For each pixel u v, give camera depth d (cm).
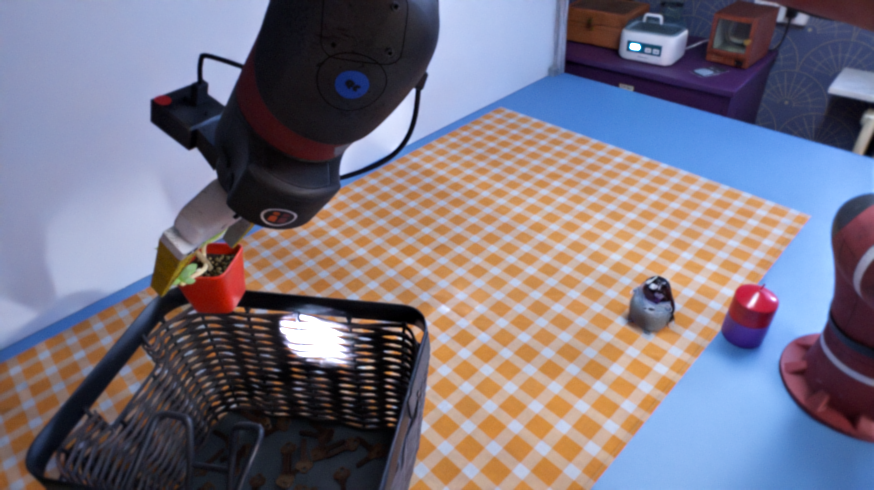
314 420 85.8
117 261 115.0
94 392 67.0
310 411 85.0
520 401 88.9
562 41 189.5
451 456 82.0
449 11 151.8
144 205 114.3
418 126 161.5
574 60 198.3
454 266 116.6
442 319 104.6
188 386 81.7
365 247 123.9
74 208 105.0
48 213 102.1
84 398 65.5
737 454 79.2
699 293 105.5
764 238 117.1
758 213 124.2
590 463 79.7
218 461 82.2
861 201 66.6
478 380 92.8
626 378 91.0
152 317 76.3
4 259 100.0
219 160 40.0
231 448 57.6
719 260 112.6
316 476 79.3
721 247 115.8
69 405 63.4
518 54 180.4
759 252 113.7
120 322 109.6
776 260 111.5
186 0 104.1
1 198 95.9
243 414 86.3
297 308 76.7
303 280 116.2
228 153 36.0
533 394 89.8
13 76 90.1
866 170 135.4
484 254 119.1
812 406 83.2
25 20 88.3
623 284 108.9
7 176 95.2
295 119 31.0
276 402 86.2
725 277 108.5
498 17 166.6
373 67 28.5
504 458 81.2
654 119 164.3
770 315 89.2
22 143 94.8
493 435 84.3
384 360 77.5
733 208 126.4
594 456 80.5
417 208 134.9
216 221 40.3
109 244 112.4
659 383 89.8
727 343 95.5
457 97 168.2
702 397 87.2
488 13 162.8
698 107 177.3
